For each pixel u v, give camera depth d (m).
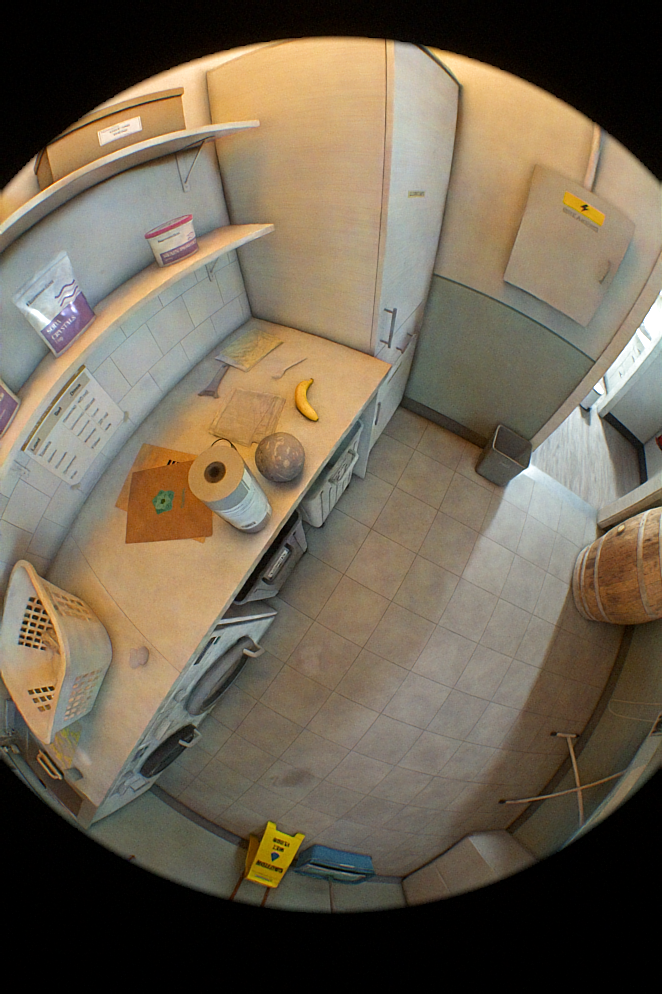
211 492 0.453
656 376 1.152
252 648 0.973
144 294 0.411
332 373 0.861
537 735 0.895
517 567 1.440
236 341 0.942
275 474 0.624
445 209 0.704
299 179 0.429
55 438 0.508
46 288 0.238
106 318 0.390
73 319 0.336
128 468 0.734
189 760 0.909
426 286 1.028
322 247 0.616
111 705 0.415
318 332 0.936
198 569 0.612
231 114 0.219
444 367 1.453
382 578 1.462
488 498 1.639
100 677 0.431
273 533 0.654
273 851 0.414
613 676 0.912
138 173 0.256
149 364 0.728
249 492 0.507
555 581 1.373
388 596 1.419
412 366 1.587
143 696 0.450
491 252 0.766
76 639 0.362
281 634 1.337
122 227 0.358
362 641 1.318
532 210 0.456
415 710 1.121
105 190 0.224
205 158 0.360
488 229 0.683
